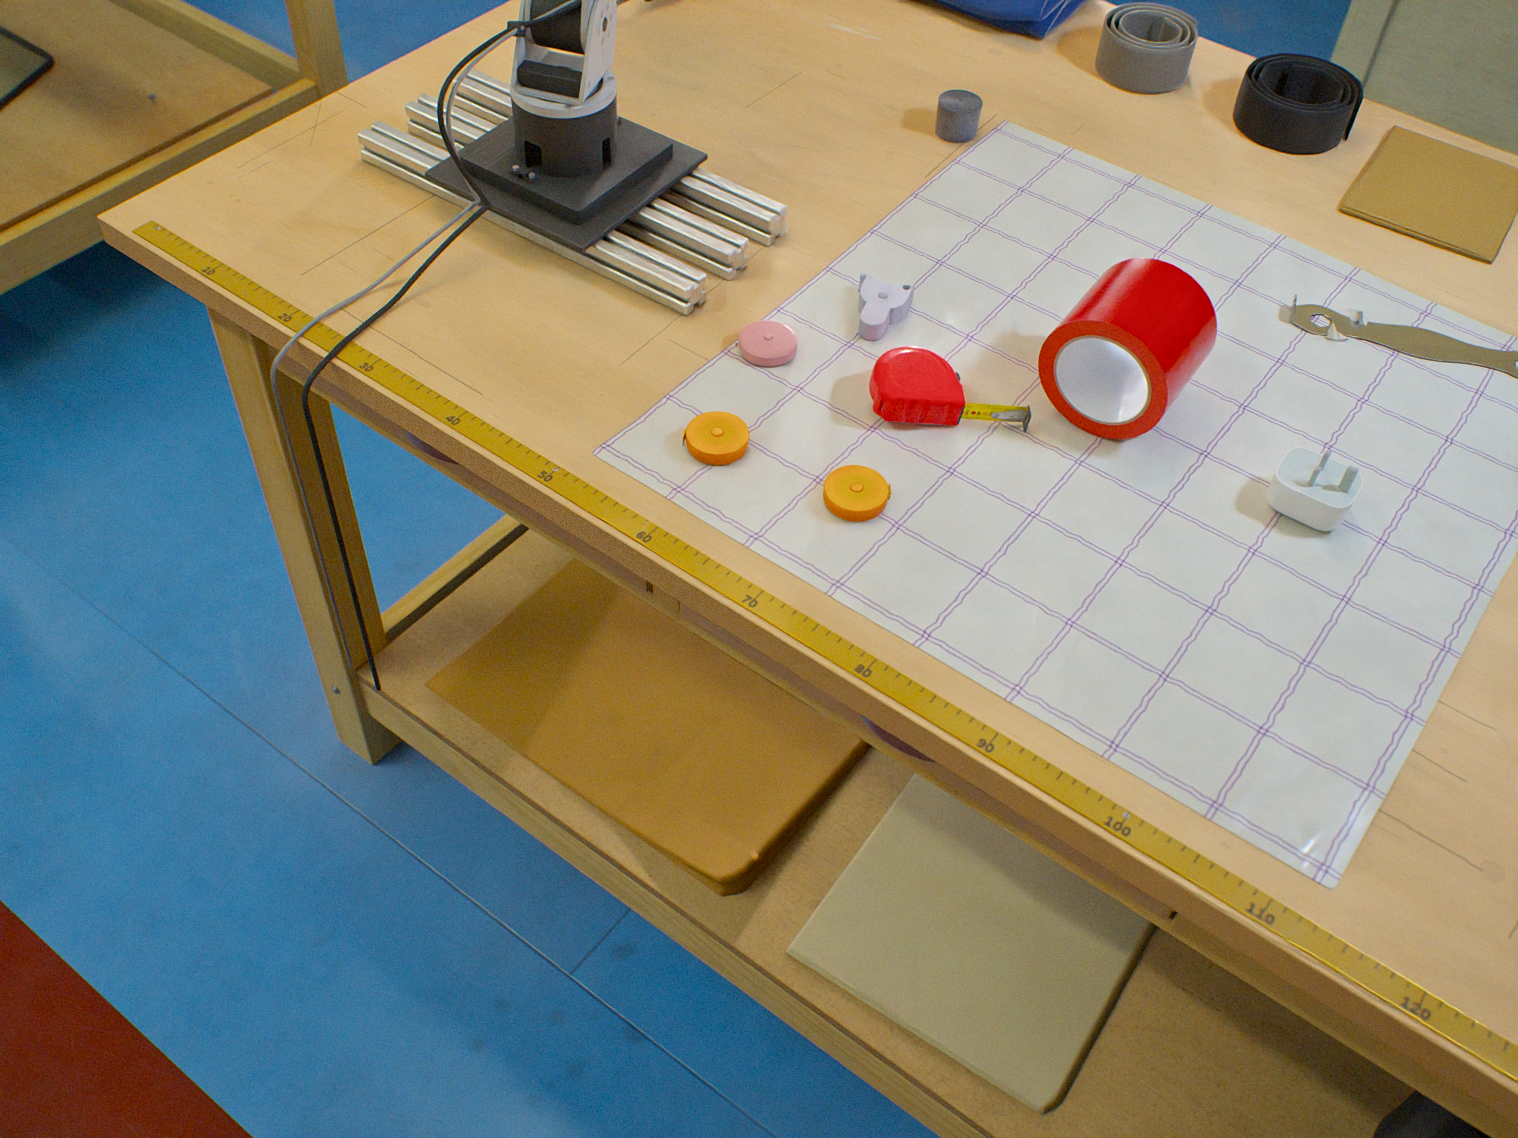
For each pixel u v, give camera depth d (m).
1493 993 0.868
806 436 1.161
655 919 1.664
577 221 1.277
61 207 2.329
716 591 1.051
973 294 1.295
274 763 1.930
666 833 1.646
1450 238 1.379
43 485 2.247
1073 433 1.178
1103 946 1.585
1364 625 1.057
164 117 2.493
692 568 1.063
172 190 1.347
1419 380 1.245
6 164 2.380
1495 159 1.473
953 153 1.449
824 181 1.406
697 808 1.672
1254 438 1.185
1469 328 1.297
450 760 1.770
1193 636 1.043
